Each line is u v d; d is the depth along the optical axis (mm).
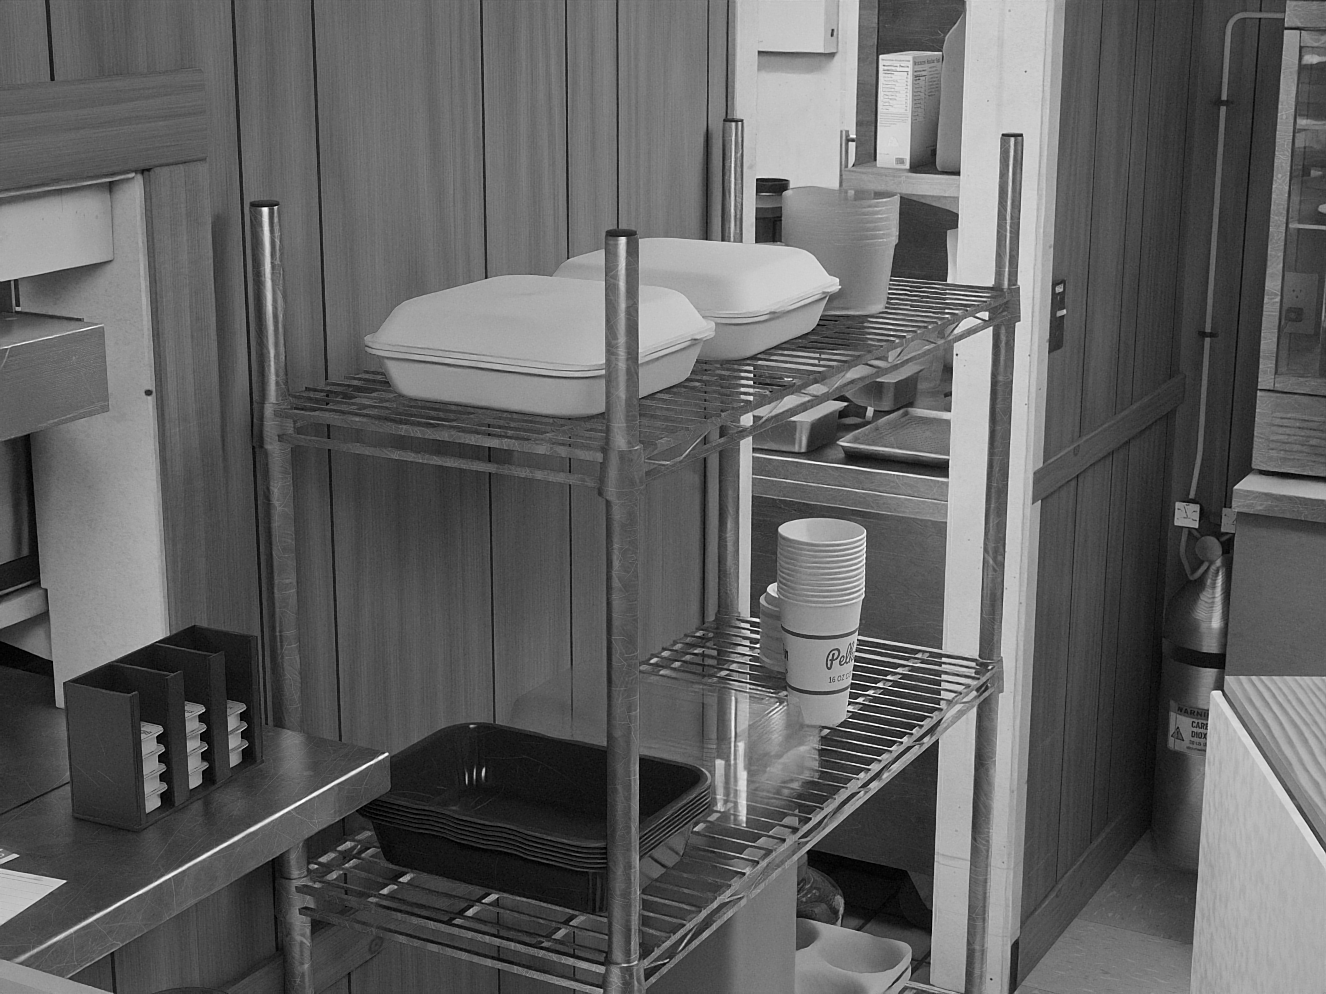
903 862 3990
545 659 2287
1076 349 3750
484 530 2150
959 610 3697
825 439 4008
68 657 1802
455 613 2123
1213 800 3133
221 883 1562
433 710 2110
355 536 1961
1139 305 4052
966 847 3793
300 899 1886
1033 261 3495
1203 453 4370
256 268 1750
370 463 1967
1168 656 4293
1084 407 3832
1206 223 4264
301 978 1909
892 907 4197
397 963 2110
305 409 1873
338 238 1883
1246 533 3716
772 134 7033
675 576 2526
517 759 2019
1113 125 3774
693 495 2541
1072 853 4120
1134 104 3866
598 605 2373
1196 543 4184
